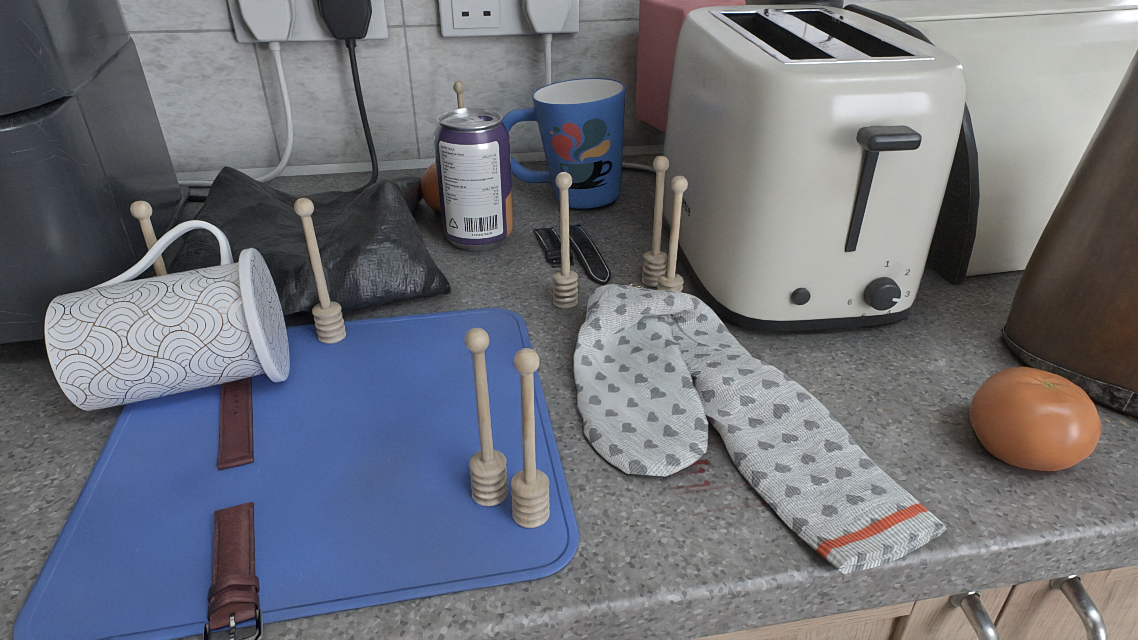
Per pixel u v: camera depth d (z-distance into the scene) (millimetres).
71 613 354
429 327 562
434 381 506
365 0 719
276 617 352
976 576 404
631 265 652
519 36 797
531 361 342
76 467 438
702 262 587
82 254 489
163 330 444
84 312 441
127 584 367
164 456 443
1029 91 618
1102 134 461
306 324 568
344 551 384
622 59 832
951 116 486
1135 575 514
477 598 363
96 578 370
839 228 510
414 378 508
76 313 441
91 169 500
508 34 784
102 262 504
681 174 633
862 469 428
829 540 383
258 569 375
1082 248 473
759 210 508
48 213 466
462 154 615
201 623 349
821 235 512
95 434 462
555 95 749
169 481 426
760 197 504
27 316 491
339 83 788
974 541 396
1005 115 607
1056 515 412
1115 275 459
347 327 561
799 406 459
